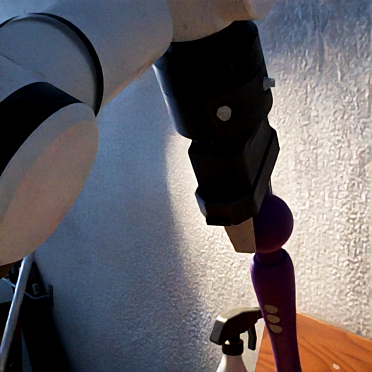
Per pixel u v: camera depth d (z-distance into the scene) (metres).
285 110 1.015
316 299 0.998
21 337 1.971
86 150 0.277
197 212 1.217
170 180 1.276
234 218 0.544
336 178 0.944
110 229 1.483
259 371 1.059
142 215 1.370
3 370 1.349
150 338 1.391
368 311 0.921
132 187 1.393
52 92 0.254
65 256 1.685
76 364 1.690
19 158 0.231
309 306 1.011
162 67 0.491
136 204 1.387
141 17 0.380
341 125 0.927
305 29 0.969
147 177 1.347
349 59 0.909
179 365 1.313
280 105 1.023
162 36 0.400
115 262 1.481
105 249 1.513
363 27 0.884
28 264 1.449
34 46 0.320
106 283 1.522
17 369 1.837
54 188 0.267
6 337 1.374
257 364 1.065
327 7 0.931
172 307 1.312
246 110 0.502
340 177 0.938
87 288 1.603
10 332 1.380
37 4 1.680
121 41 0.364
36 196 0.254
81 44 0.338
